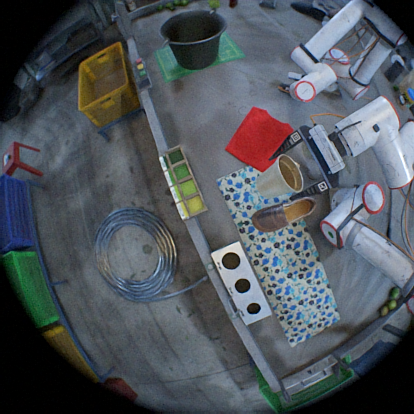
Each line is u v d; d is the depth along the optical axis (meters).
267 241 0.805
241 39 1.037
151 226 1.502
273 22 1.087
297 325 0.723
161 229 1.488
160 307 1.382
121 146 1.651
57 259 1.434
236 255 0.791
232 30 1.058
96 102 1.201
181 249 1.482
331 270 0.775
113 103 1.310
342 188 0.835
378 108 0.313
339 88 0.967
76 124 1.716
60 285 1.379
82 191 1.571
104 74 1.572
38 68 1.752
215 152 0.882
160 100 0.941
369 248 0.500
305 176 0.860
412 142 0.322
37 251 1.159
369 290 0.743
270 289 0.763
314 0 1.215
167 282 1.406
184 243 1.491
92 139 1.674
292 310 0.740
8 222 0.915
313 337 0.706
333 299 0.744
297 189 0.479
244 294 0.667
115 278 1.411
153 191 1.571
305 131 0.416
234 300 0.663
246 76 0.969
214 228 0.818
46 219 1.512
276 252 0.795
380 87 0.989
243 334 0.661
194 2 1.155
